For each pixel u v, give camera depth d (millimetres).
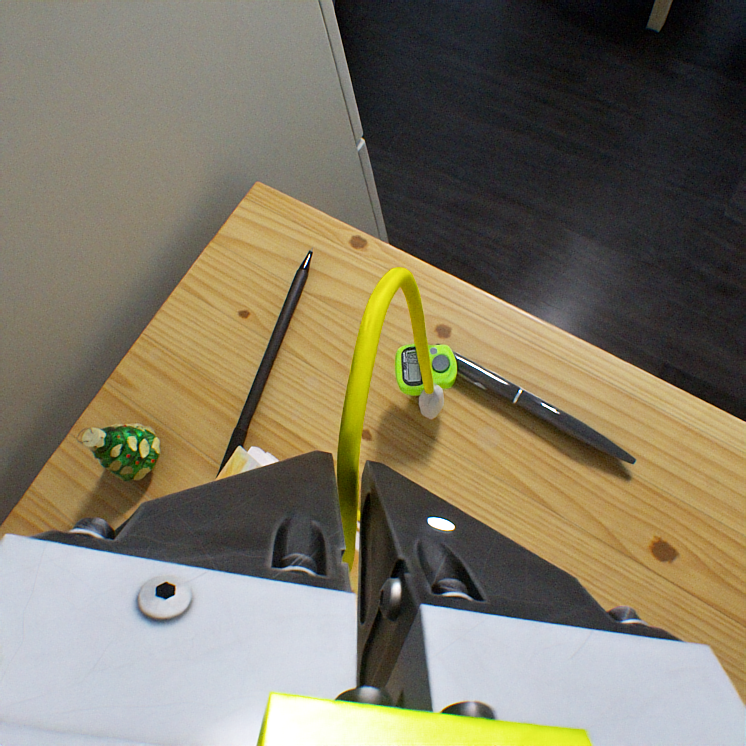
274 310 395
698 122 1295
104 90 319
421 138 1409
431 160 1382
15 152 293
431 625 67
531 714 60
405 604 76
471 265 1269
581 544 313
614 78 1375
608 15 1446
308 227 414
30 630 54
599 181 1286
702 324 1138
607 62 1395
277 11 403
